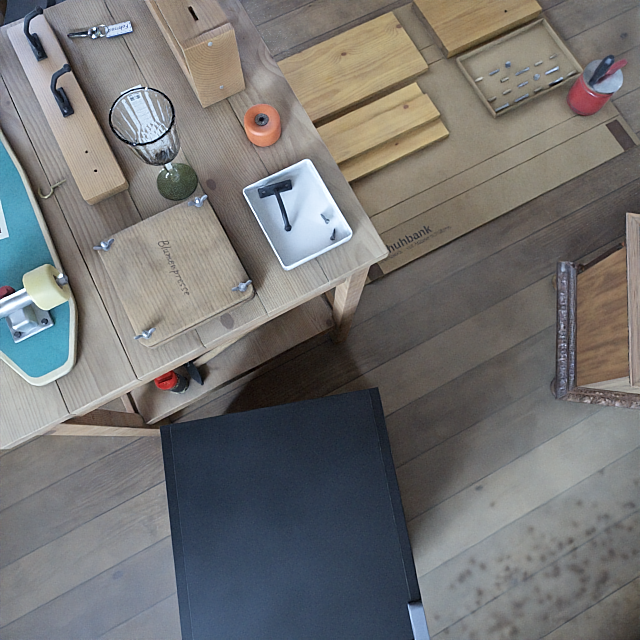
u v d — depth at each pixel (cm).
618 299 123.7
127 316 76.2
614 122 170.1
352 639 88.6
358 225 79.8
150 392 124.1
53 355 73.6
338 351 152.1
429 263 158.7
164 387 111.9
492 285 157.2
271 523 92.9
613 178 166.0
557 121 170.1
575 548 139.8
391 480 94.8
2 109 84.2
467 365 151.4
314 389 149.4
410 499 142.5
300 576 90.9
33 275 68.7
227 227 79.6
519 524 141.1
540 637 134.6
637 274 114.9
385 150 165.2
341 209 80.4
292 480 94.7
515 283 157.4
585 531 140.8
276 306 76.7
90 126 81.5
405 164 166.0
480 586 137.4
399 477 143.8
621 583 137.8
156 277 74.3
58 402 73.1
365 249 78.9
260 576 90.8
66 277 71.2
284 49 176.7
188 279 74.2
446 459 145.0
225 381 124.9
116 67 86.2
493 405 148.7
